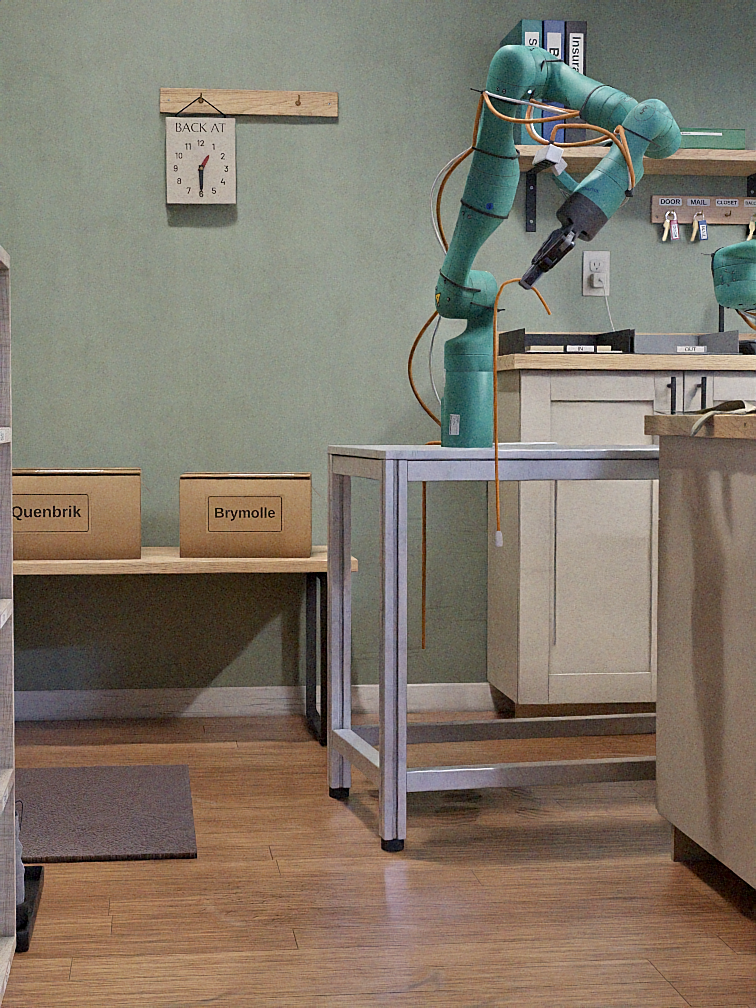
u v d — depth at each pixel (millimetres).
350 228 4357
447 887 2794
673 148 2871
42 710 4310
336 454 3402
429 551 4425
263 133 4318
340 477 3413
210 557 3988
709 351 4329
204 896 2740
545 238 4421
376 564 4410
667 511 2952
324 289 4357
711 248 4477
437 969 2382
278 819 3260
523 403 4029
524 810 3336
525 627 4057
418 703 4428
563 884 2814
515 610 4094
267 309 4342
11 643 2184
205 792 3491
